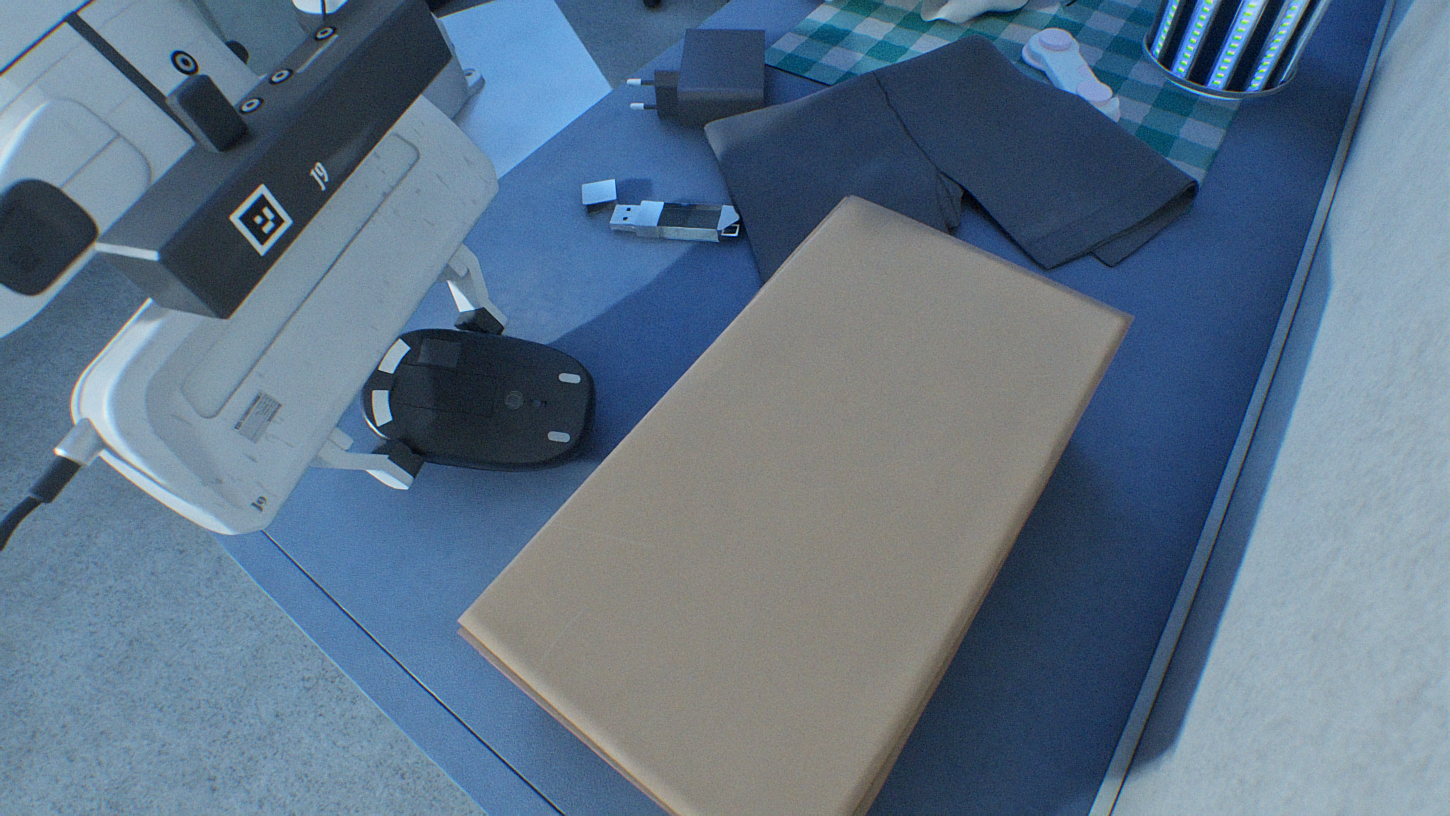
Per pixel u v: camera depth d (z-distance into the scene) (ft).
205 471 0.820
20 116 0.668
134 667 4.057
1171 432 1.143
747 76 1.596
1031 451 0.816
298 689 3.938
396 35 0.764
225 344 0.856
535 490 1.161
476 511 1.146
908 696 0.679
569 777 0.920
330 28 0.761
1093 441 1.144
